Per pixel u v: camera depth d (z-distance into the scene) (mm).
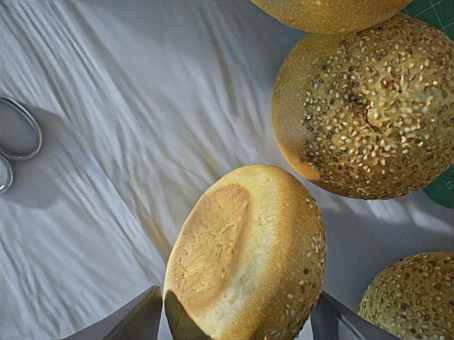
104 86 170
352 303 185
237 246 121
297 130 145
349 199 176
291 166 161
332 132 137
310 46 143
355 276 182
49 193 178
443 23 160
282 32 165
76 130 173
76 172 176
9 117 173
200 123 172
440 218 177
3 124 173
